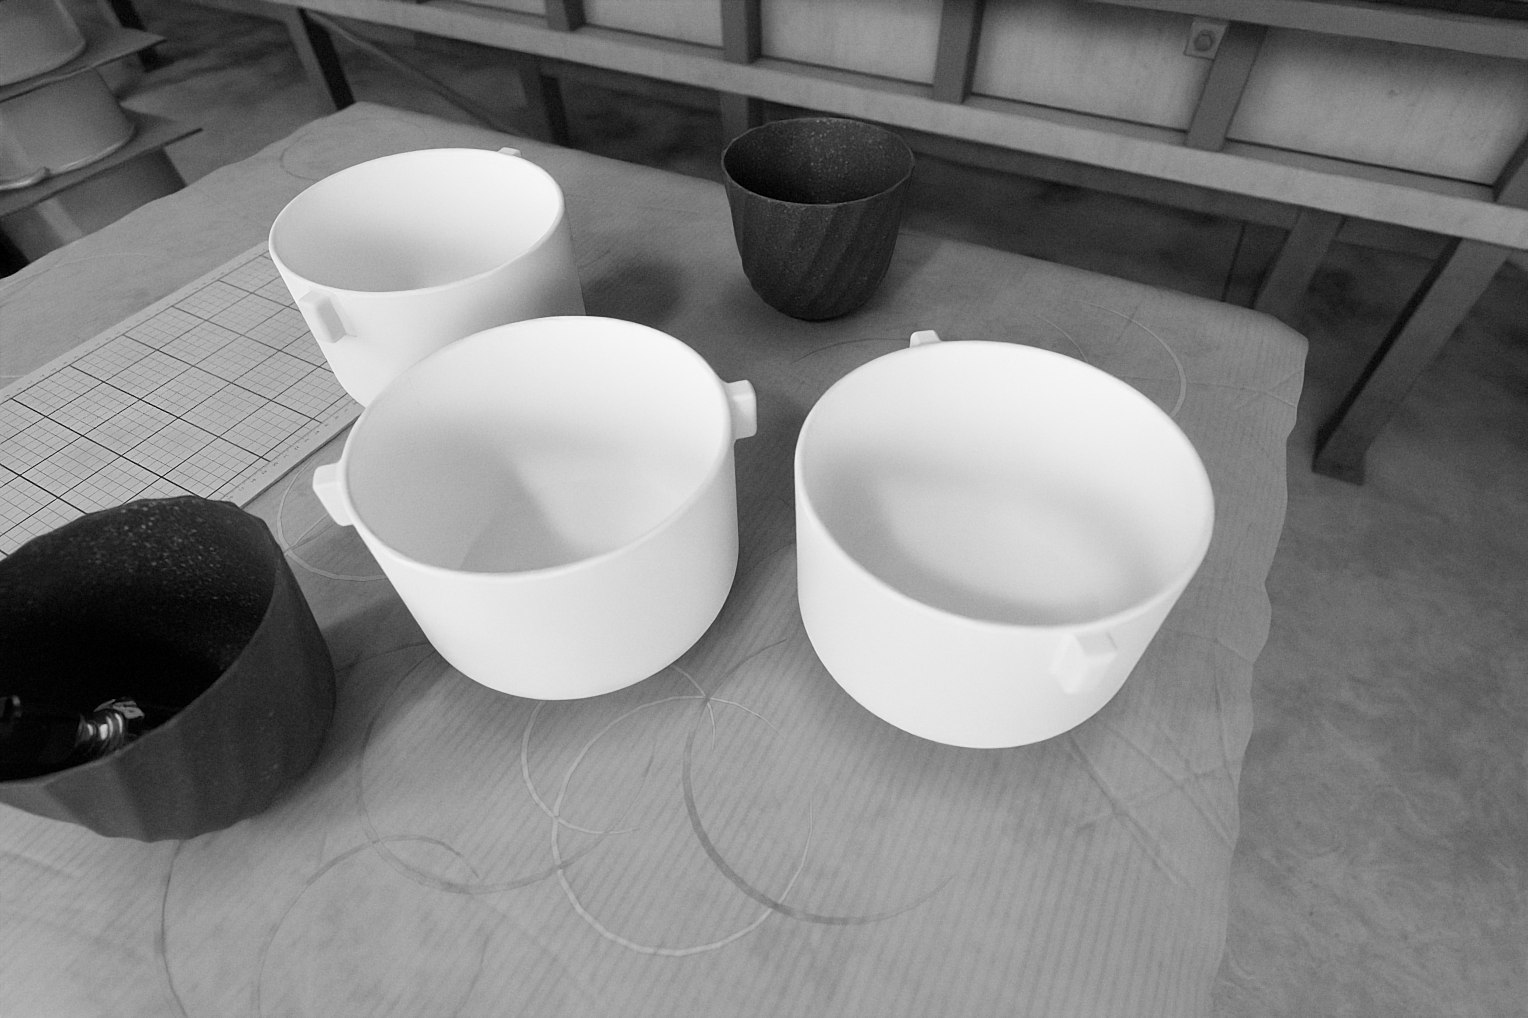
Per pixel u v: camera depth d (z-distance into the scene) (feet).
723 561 1.487
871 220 2.106
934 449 1.719
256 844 1.434
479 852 1.418
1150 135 4.724
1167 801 1.461
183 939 1.334
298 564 1.853
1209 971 1.314
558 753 1.537
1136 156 4.771
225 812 1.320
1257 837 3.872
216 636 1.597
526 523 1.786
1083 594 1.632
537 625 1.268
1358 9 3.191
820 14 5.288
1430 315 4.591
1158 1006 1.259
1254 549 1.868
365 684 1.643
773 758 1.522
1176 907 1.352
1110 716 1.565
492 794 1.486
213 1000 1.275
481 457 1.737
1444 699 4.329
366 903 1.366
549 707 1.601
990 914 1.336
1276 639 4.594
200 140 9.197
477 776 1.510
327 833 1.445
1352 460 5.374
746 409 1.468
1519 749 4.137
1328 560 4.956
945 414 1.649
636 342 1.608
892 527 1.758
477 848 1.422
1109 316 2.421
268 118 9.559
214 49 11.097
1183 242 7.377
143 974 1.301
